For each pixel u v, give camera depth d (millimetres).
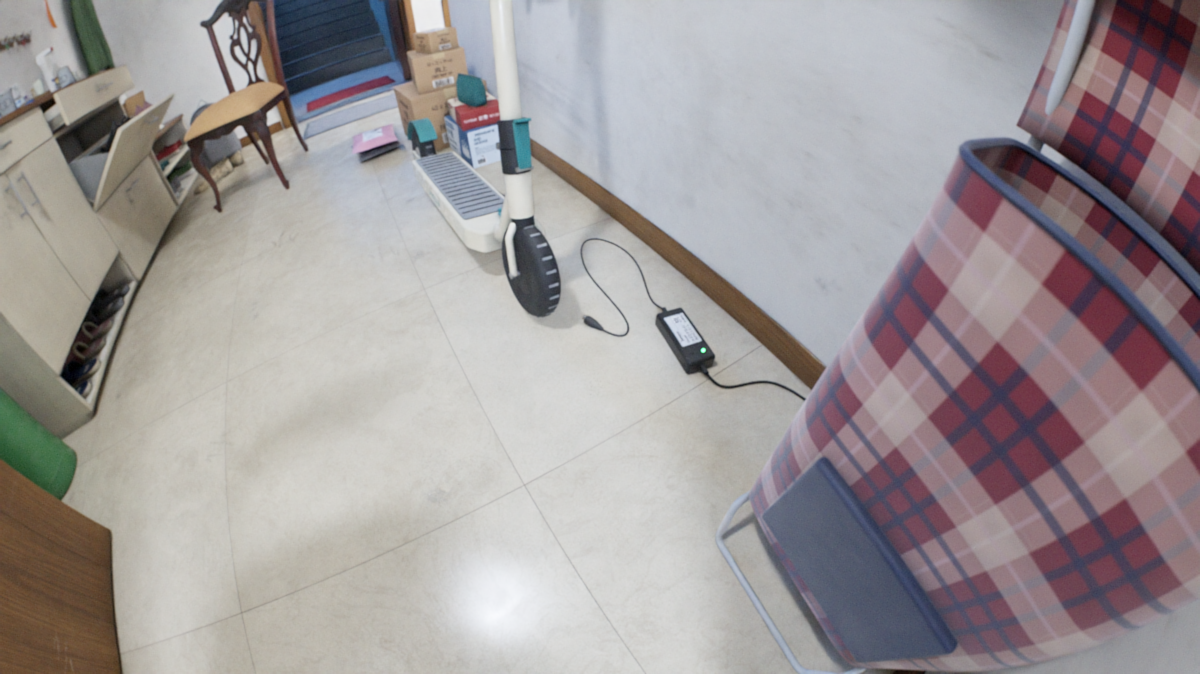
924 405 219
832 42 447
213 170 1776
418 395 805
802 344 771
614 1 772
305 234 1259
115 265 1010
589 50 942
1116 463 94
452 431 750
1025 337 143
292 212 1387
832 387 311
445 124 1593
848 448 298
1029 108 207
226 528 579
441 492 667
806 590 409
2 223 385
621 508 648
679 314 891
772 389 796
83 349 811
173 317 1000
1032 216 125
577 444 731
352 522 619
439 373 843
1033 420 143
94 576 388
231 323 967
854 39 416
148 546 514
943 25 302
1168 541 56
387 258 1126
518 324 933
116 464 627
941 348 199
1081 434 114
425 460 708
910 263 220
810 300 713
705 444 722
